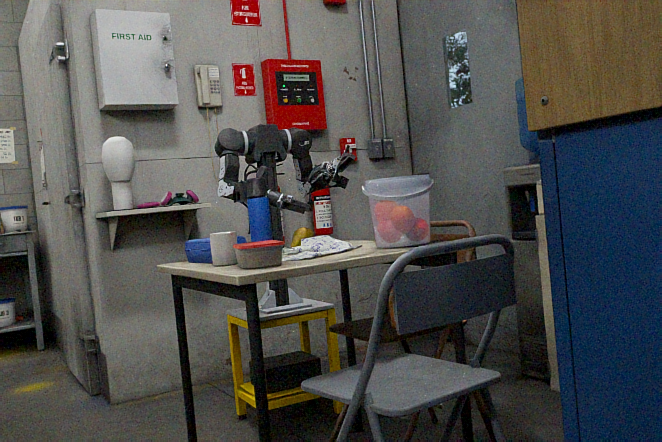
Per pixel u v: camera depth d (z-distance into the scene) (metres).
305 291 3.779
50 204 4.124
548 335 2.590
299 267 1.644
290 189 3.749
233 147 2.607
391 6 4.138
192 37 3.486
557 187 0.723
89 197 3.205
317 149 3.844
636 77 0.608
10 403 3.444
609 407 0.687
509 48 3.268
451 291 1.353
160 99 3.239
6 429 2.992
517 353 3.422
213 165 3.454
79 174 3.382
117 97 3.137
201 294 3.471
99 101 3.212
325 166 2.669
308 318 2.645
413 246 1.912
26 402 3.433
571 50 0.667
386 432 2.486
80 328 3.505
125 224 3.286
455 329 1.945
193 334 3.443
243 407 2.805
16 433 2.918
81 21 3.208
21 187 5.411
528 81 0.720
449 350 3.673
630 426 0.667
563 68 0.678
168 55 3.266
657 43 0.587
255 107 3.655
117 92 3.137
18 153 5.407
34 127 4.970
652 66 0.593
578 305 0.709
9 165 5.371
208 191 3.506
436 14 3.721
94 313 3.396
